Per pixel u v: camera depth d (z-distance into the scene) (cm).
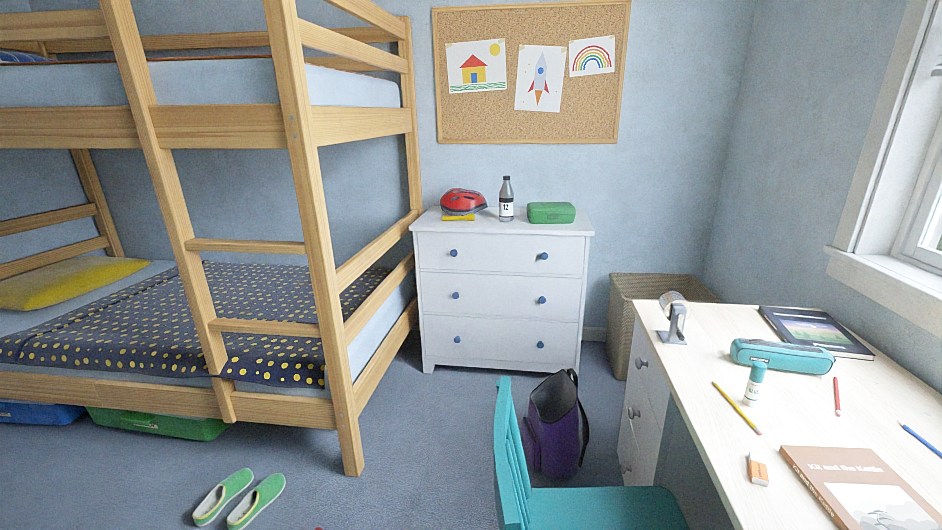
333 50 119.7
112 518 132.0
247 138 107.7
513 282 179.8
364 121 142.6
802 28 137.0
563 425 135.5
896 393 84.6
